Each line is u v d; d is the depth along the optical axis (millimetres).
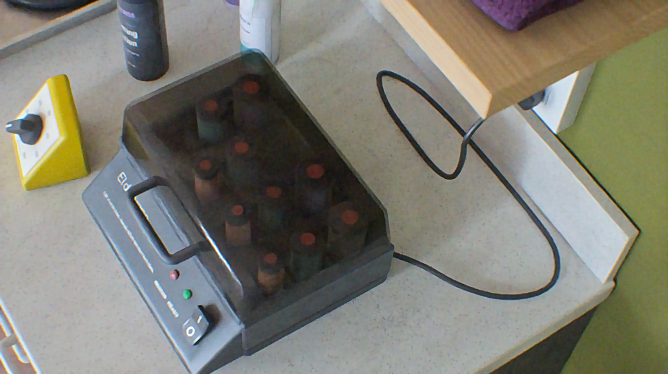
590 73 937
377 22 1218
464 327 1018
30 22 1186
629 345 1089
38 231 1046
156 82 1154
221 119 1016
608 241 1007
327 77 1171
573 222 1047
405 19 681
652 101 883
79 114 1126
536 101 976
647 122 902
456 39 656
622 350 1106
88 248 1040
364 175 1104
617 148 958
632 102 908
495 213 1089
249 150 991
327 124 1137
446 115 1146
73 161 1050
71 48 1174
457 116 1152
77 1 1196
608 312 1098
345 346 1000
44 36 1169
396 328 1013
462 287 1034
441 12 667
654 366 1064
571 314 1039
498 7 650
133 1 1047
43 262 1028
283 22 1210
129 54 1122
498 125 1090
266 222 988
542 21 668
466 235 1073
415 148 1121
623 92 913
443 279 1037
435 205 1090
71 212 1060
